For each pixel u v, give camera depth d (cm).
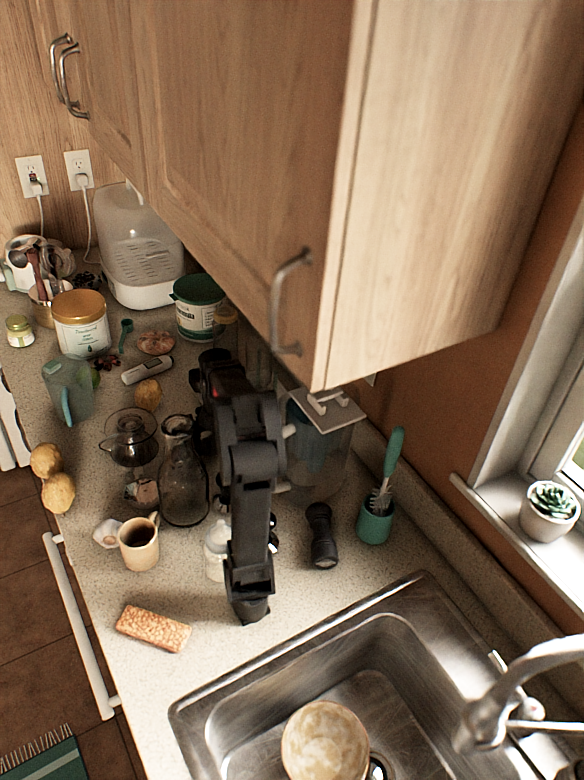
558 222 74.0
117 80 104.2
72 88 132.2
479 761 96.6
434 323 78.7
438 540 114.9
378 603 107.0
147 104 94.1
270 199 68.8
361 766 100.6
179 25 75.8
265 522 88.0
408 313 74.5
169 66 82.5
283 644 100.1
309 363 72.4
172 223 101.0
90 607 102.8
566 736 92.9
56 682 179.9
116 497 120.1
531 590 98.9
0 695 176.1
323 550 108.9
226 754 104.2
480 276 77.6
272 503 121.8
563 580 92.1
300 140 59.5
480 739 68.3
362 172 57.2
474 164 64.4
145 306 165.3
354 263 64.2
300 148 59.9
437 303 76.4
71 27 118.3
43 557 210.2
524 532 98.2
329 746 106.2
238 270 82.7
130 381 143.9
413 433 115.0
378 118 54.4
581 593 90.6
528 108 63.4
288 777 102.7
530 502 94.5
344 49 49.7
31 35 148.9
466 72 56.3
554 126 67.2
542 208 75.4
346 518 120.4
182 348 156.5
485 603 107.8
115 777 162.9
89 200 181.4
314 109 55.9
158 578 107.7
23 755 165.2
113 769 164.3
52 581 203.8
